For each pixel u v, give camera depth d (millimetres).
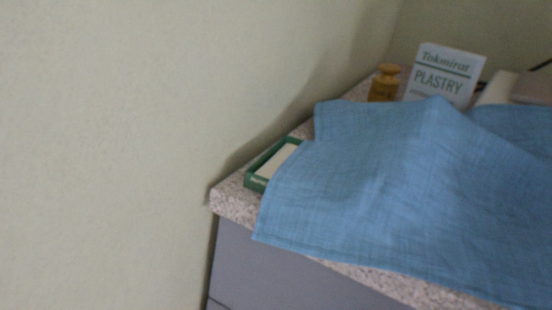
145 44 356
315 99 705
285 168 504
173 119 421
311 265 480
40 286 356
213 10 411
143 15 343
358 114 590
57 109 309
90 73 321
